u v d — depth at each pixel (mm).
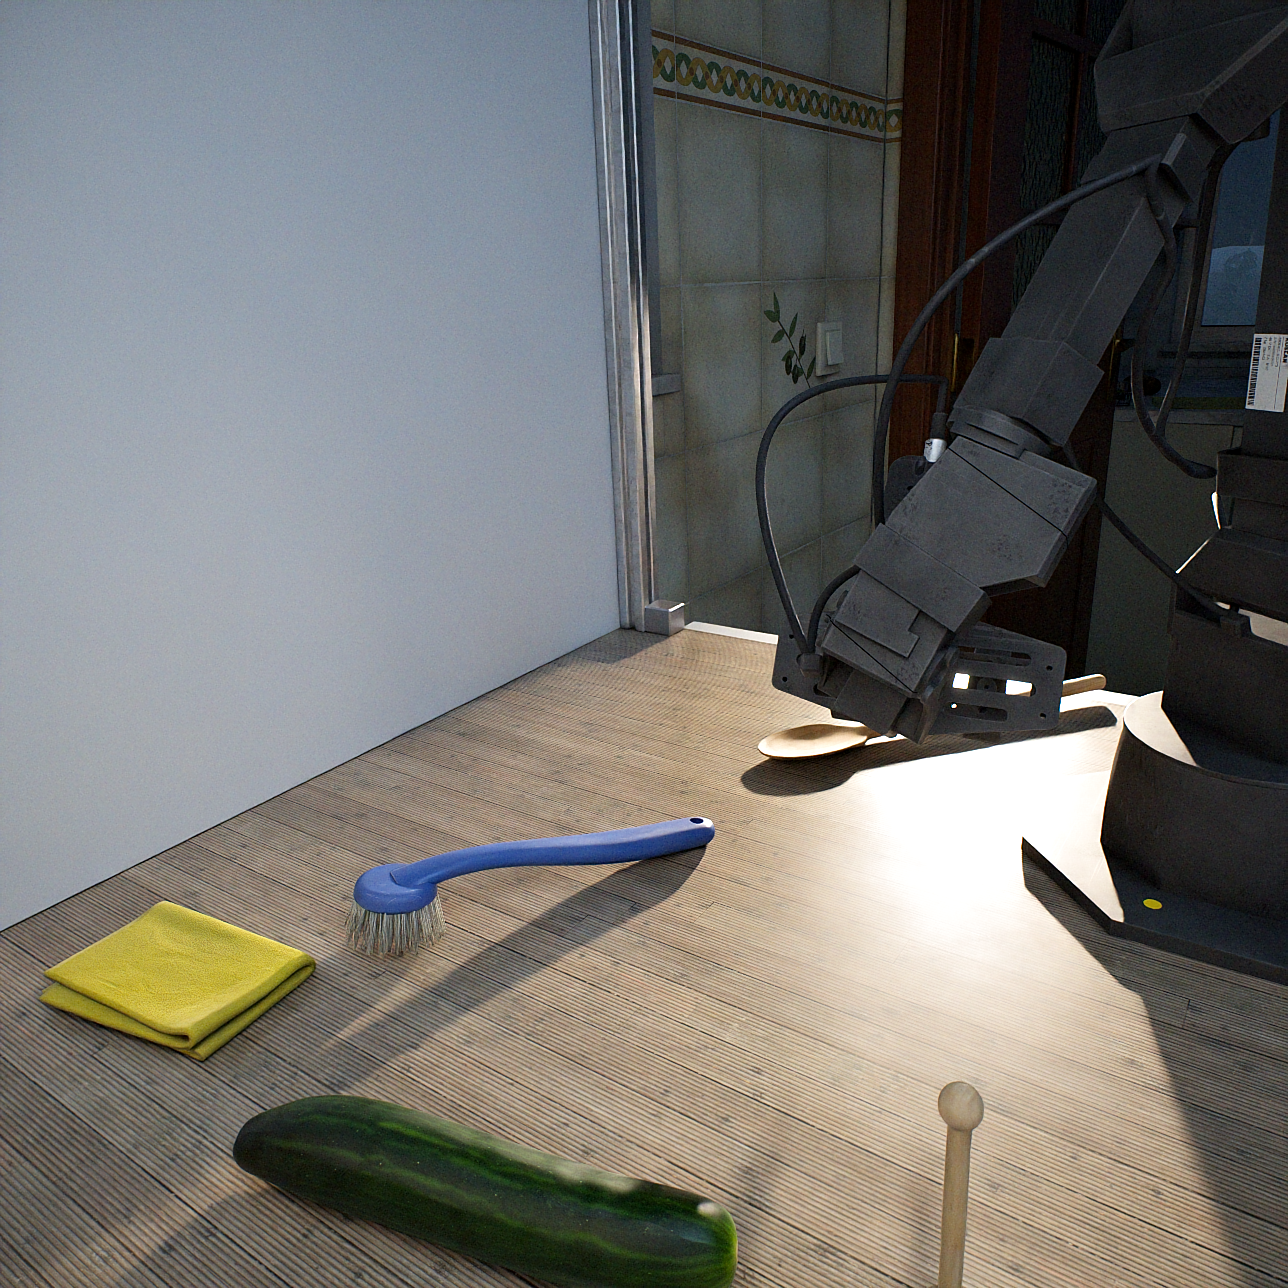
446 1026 466
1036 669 513
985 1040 443
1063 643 2393
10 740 539
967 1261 344
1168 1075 420
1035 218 388
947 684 458
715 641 953
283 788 693
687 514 1306
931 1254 347
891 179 1613
